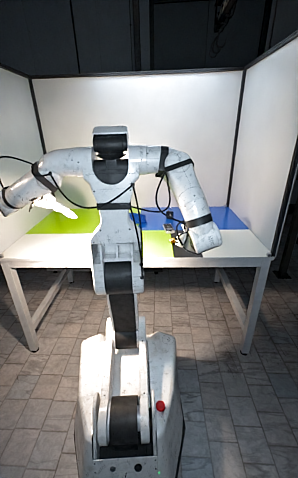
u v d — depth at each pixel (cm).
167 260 130.4
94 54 332.5
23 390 145.0
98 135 80.8
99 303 215.2
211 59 331.8
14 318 200.9
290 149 111.3
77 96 176.3
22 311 152.5
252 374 149.6
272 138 128.2
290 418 127.1
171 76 168.6
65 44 329.7
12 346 174.8
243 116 169.8
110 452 96.1
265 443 117.5
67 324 192.9
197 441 118.9
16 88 156.9
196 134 184.2
